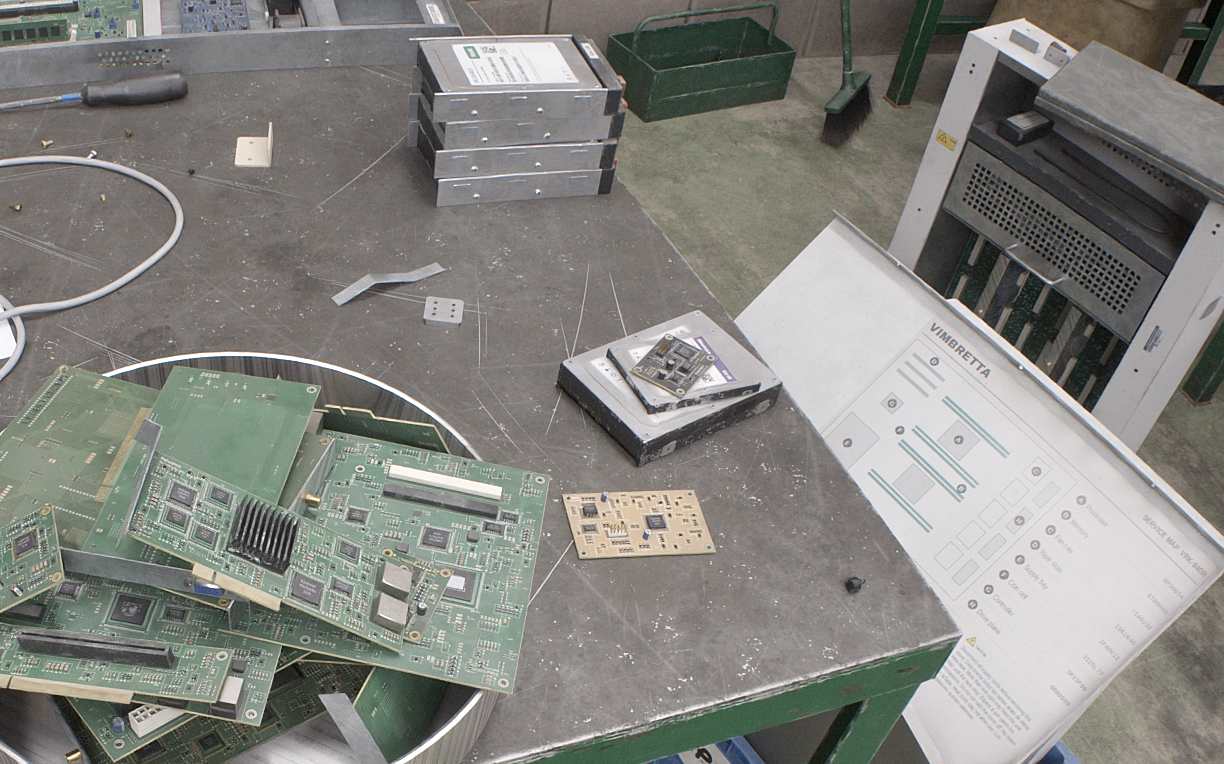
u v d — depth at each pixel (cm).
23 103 119.3
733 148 280.7
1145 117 158.9
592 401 92.8
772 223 261.9
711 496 89.8
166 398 77.8
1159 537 122.2
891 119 295.9
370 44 125.2
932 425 139.2
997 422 134.8
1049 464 130.5
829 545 87.4
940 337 140.3
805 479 91.3
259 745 75.1
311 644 70.6
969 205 193.6
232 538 67.8
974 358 137.5
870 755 95.9
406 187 112.7
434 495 78.0
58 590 72.3
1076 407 132.8
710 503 89.4
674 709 78.4
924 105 302.5
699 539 86.8
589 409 93.6
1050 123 183.8
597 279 105.1
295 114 120.3
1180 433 227.7
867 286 146.8
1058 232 181.0
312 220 108.9
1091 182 178.4
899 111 299.1
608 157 110.0
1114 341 193.7
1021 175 198.0
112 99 119.7
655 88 278.1
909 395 141.4
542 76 105.2
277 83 124.2
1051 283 183.3
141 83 118.9
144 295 101.8
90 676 66.8
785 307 152.7
